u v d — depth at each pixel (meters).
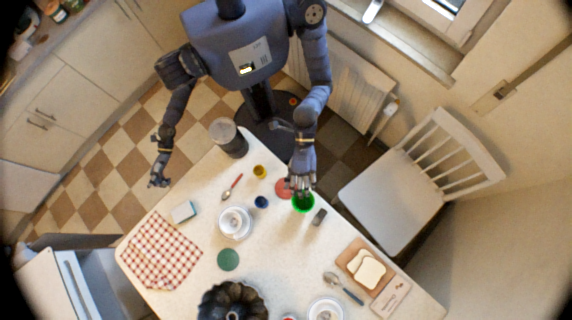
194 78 0.724
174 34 1.798
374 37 1.036
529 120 0.739
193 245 0.951
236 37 0.681
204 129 1.903
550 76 0.580
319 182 1.753
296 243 0.940
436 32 0.926
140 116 1.965
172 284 0.911
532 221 0.784
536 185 0.899
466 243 1.100
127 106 1.974
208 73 0.764
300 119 0.744
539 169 0.838
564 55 0.508
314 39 0.806
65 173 1.851
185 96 0.989
